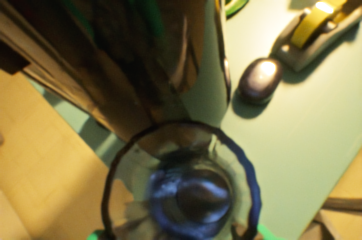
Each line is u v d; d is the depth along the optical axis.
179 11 0.075
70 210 1.214
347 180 1.024
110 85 0.094
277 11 0.349
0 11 0.059
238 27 0.351
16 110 1.540
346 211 0.650
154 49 0.082
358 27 0.313
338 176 0.252
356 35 0.310
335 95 0.285
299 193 0.253
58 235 1.177
